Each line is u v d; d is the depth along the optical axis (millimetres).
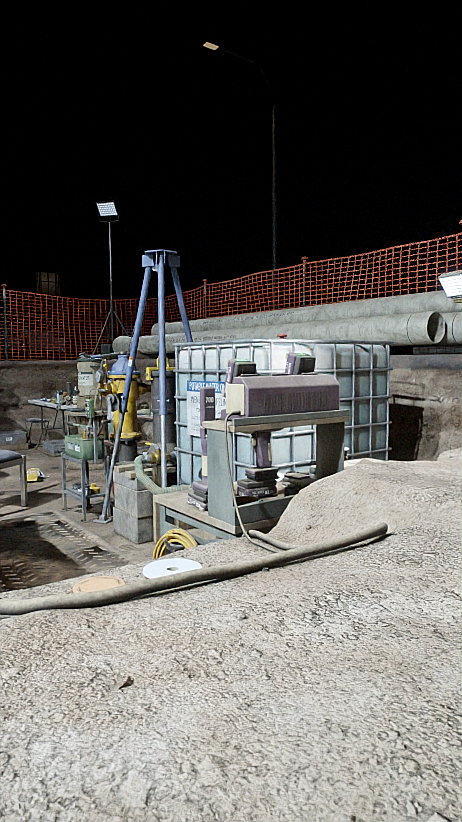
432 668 516
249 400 1532
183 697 471
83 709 450
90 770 380
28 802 356
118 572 1191
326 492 1443
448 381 4206
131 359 4361
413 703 454
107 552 3867
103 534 4288
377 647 559
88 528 4445
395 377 4547
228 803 355
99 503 5234
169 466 4202
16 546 4009
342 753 396
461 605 687
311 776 377
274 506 1595
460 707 448
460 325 4739
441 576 766
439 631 608
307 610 640
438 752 394
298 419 1627
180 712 447
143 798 359
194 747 403
